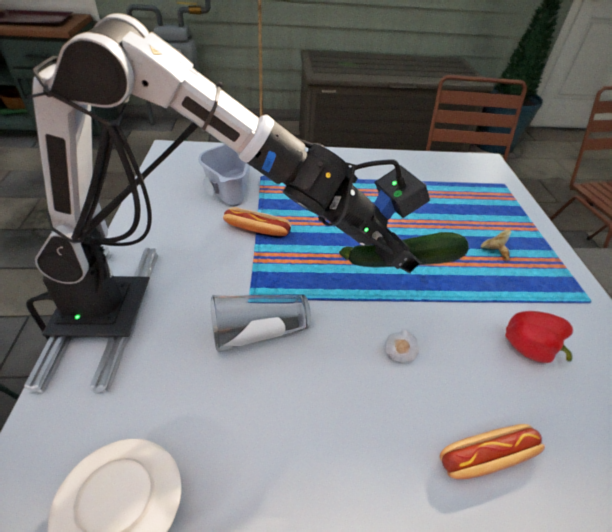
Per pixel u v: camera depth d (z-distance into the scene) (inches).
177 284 29.31
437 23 117.12
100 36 14.45
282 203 37.19
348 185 19.86
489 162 45.72
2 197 94.85
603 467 21.48
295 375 24.45
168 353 25.06
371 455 21.25
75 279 22.30
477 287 30.66
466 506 19.72
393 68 107.63
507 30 119.63
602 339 27.87
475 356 26.22
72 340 25.34
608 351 27.15
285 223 32.97
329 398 23.48
